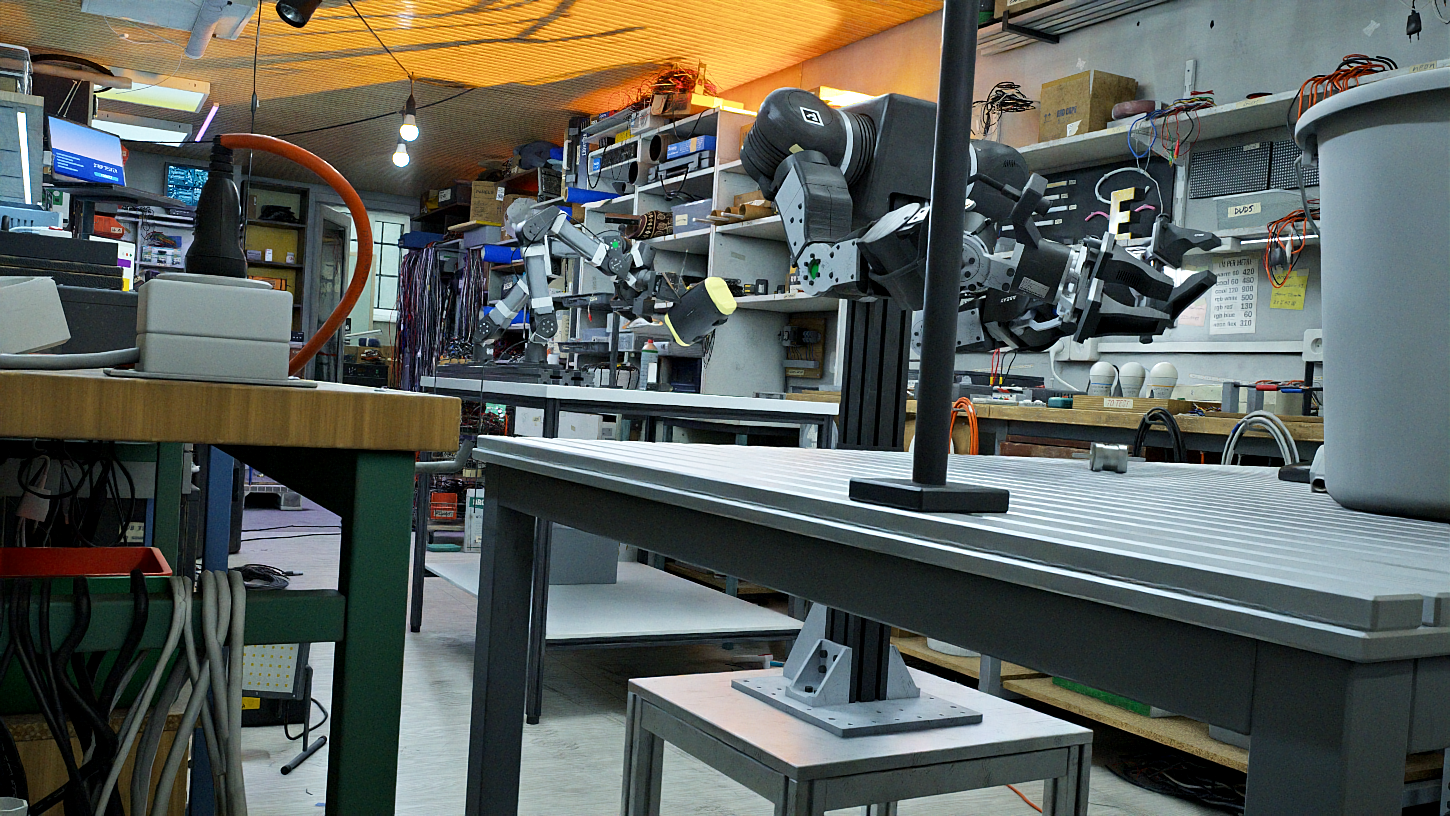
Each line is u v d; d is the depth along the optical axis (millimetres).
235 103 7007
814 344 5158
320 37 5501
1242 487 1070
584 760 2839
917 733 1468
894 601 614
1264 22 3327
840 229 1410
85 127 4299
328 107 6951
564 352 6283
